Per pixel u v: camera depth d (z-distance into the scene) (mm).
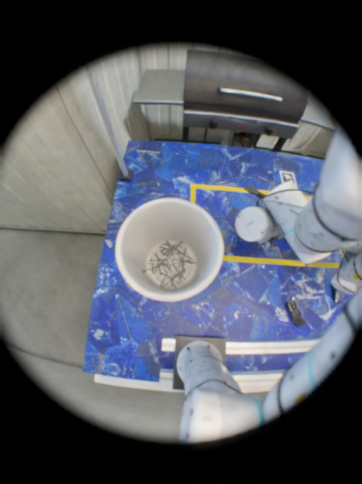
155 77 1004
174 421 691
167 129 1810
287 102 830
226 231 793
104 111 546
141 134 1595
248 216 482
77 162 704
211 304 689
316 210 219
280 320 668
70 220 1311
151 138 1915
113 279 716
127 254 517
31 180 844
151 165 912
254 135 1263
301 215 300
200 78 799
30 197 1010
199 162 922
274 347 606
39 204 1094
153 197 847
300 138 1723
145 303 687
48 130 550
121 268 453
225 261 747
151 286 581
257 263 746
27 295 1369
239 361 620
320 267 741
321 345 147
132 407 781
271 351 595
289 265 744
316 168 935
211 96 860
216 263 462
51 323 1304
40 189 925
